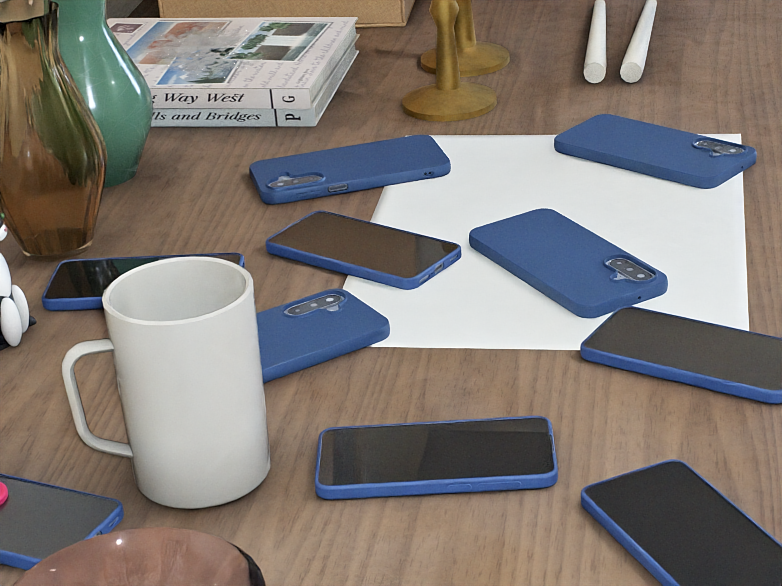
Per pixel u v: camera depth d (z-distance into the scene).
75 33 1.473
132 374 1.025
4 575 1.014
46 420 1.171
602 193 1.443
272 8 1.884
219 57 1.700
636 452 1.085
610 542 1.001
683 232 1.364
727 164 1.451
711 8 1.858
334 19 1.783
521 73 1.718
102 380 1.216
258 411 1.059
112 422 1.163
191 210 1.471
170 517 1.056
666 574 0.954
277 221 1.439
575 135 1.532
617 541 1.001
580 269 1.294
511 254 1.325
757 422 1.106
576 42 1.790
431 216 1.425
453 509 1.042
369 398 1.168
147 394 1.025
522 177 1.485
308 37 1.737
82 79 1.475
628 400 1.142
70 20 1.467
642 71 1.668
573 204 1.427
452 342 1.229
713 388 1.143
